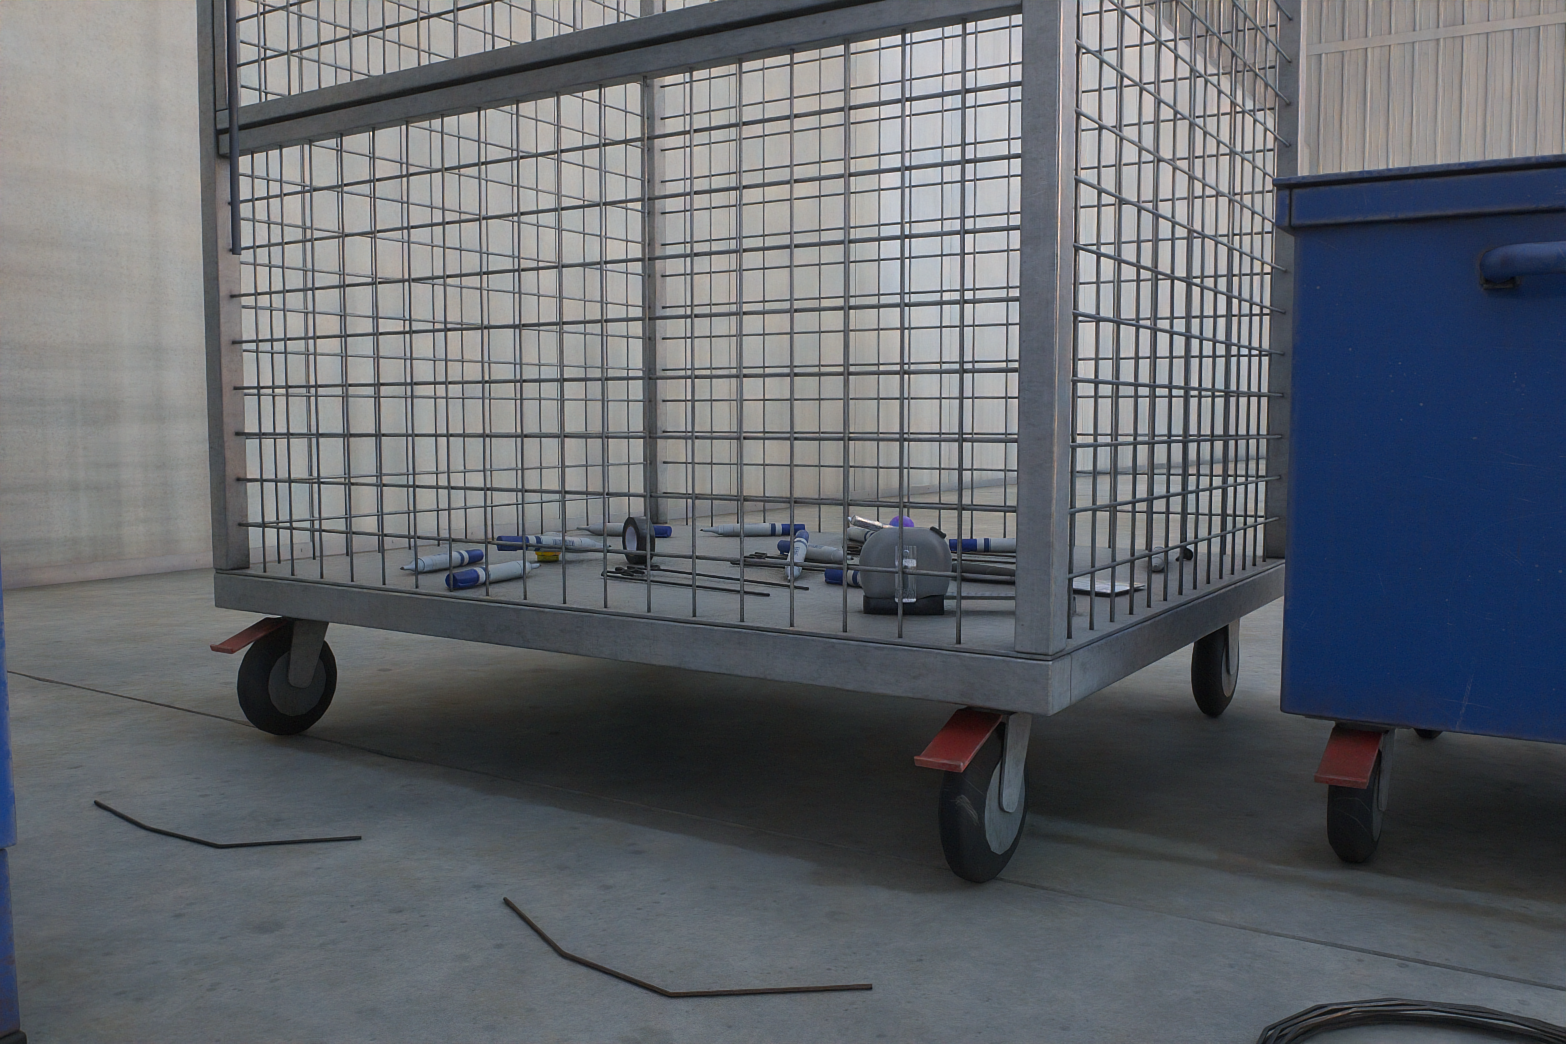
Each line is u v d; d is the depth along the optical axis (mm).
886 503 1009
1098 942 892
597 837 1119
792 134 1025
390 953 872
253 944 884
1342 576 1016
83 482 2884
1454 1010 753
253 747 1421
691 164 1080
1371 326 991
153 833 1121
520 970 846
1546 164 911
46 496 2815
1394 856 1062
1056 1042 747
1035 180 907
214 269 1424
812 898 976
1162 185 9314
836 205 5548
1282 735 1476
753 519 4685
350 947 881
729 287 4929
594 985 824
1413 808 1194
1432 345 969
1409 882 1002
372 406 3552
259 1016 776
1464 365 958
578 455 4262
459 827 1145
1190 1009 788
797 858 1066
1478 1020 753
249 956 864
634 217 4441
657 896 980
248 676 1422
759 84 5026
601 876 1023
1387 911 943
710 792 1256
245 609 1437
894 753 1403
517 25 3935
